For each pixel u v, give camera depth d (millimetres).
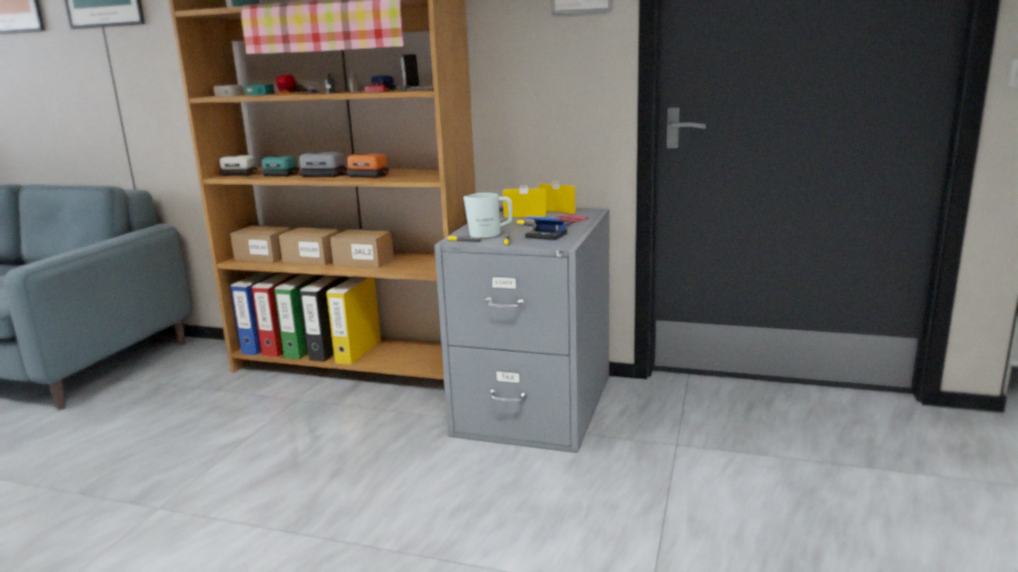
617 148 2722
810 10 2462
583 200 2822
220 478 2380
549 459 2410
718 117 2653
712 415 2651
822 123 2555
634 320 2908
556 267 2259
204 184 2947
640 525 2057
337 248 2908
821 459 2343
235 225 3143
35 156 3599
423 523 2107
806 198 2645
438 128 2559
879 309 2684
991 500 2102
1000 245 2433
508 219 2450
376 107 2968
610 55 2630
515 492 2237
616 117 2689
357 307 3024
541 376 2390
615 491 2220
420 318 3206
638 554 1940
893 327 2688
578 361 2365
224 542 2060
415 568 1923
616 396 2827
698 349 2939
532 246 2292
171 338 3629
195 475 2404
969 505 2084
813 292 2737
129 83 3300
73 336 2873
